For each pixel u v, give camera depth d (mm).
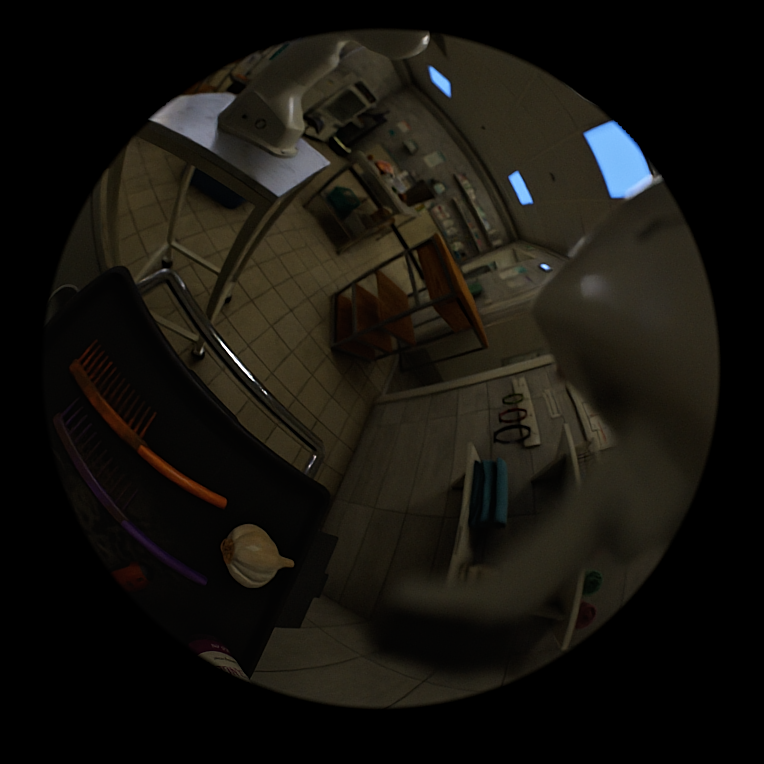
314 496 209
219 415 139
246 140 143
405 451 1149
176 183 457
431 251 1102
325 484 1102
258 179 174
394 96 1569
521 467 680
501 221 3117
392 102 1713
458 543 415
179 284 122
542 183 1198
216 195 733
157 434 95
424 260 1122
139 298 82
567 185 818
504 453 785
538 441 700
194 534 86
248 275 990
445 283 1008
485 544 518
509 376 1103
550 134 463
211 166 121
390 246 3141
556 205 1237
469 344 2062
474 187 2822
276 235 1209
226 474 139
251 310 986
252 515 143
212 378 740
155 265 488
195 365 677
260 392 186
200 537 89
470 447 661
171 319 587
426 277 1091
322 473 1113
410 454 1111
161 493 78
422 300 3206
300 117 158
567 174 703
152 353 103
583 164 431
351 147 2751
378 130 2346
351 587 576
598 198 548
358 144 2676
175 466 100
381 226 2177
